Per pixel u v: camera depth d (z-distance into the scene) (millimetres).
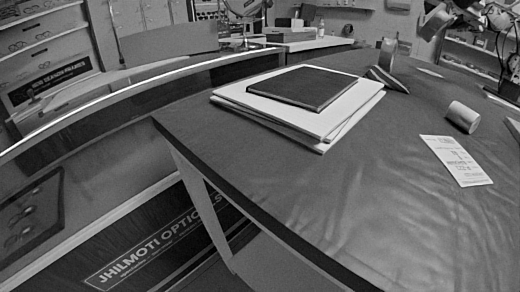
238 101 277
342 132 226
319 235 130
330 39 875
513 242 79
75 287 334
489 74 1120
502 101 352
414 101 330
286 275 630
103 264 401
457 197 136
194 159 226
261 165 195
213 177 205
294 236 137
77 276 337
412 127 246
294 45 637
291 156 204
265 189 169
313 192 163
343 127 235
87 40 1258
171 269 643
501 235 89
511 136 216
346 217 140
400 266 100
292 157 203
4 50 683
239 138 236
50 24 917
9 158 176
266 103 266
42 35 903
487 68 1164
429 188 152
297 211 148
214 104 325
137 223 460
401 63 684
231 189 182
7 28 635
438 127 245
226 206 752
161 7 1645
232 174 186
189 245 672
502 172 148
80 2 1027
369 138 226
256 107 257
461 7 239
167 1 1654
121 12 1374
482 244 91
